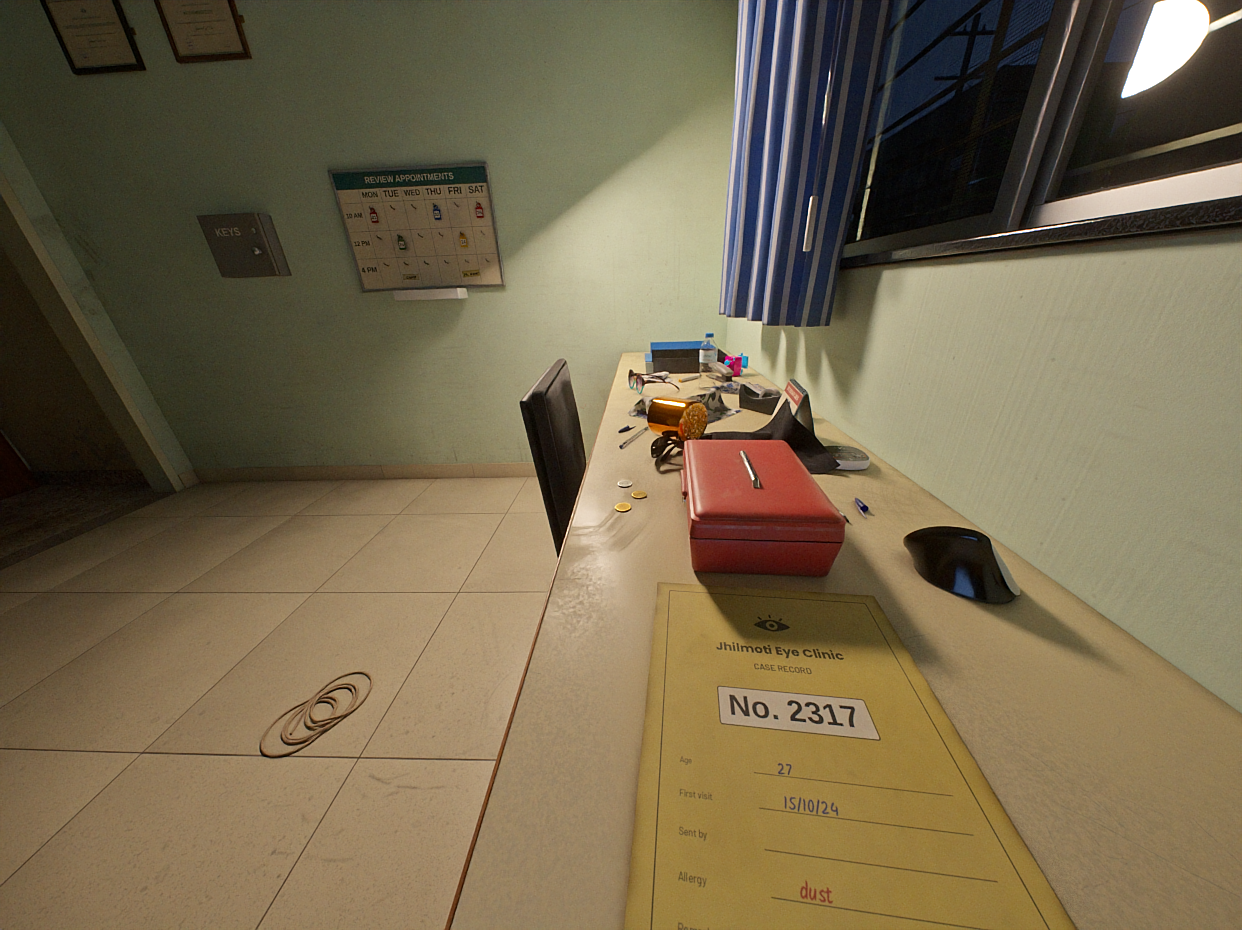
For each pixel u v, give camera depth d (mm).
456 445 2387
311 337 2127
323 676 1192
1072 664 329
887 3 640
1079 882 209
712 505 433
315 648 1290
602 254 1922
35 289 1910
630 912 201
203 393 2281
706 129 1701
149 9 1568
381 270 1962
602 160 1758
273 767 959
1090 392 388
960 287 546
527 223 1872
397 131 1729
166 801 896
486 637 1313
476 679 1169
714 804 243
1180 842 222
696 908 202
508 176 1792
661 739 280
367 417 2322
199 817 867
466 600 1476
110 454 2473
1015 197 588
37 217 1847
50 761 980
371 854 803
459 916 206
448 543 1822
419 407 2287
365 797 896
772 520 410
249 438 2401
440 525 1968
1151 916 196
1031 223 588
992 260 495
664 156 1746
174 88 1677
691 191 1801
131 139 1759
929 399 611
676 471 707
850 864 215
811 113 737
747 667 331
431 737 1017
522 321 2067
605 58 1608
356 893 749
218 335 2134
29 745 1018
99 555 1811
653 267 1941
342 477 2493
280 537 1909
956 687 314
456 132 1726
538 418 753
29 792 916
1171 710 291
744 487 469
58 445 2454
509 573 1613
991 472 503
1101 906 200
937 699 306
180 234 1923
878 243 935
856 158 731
